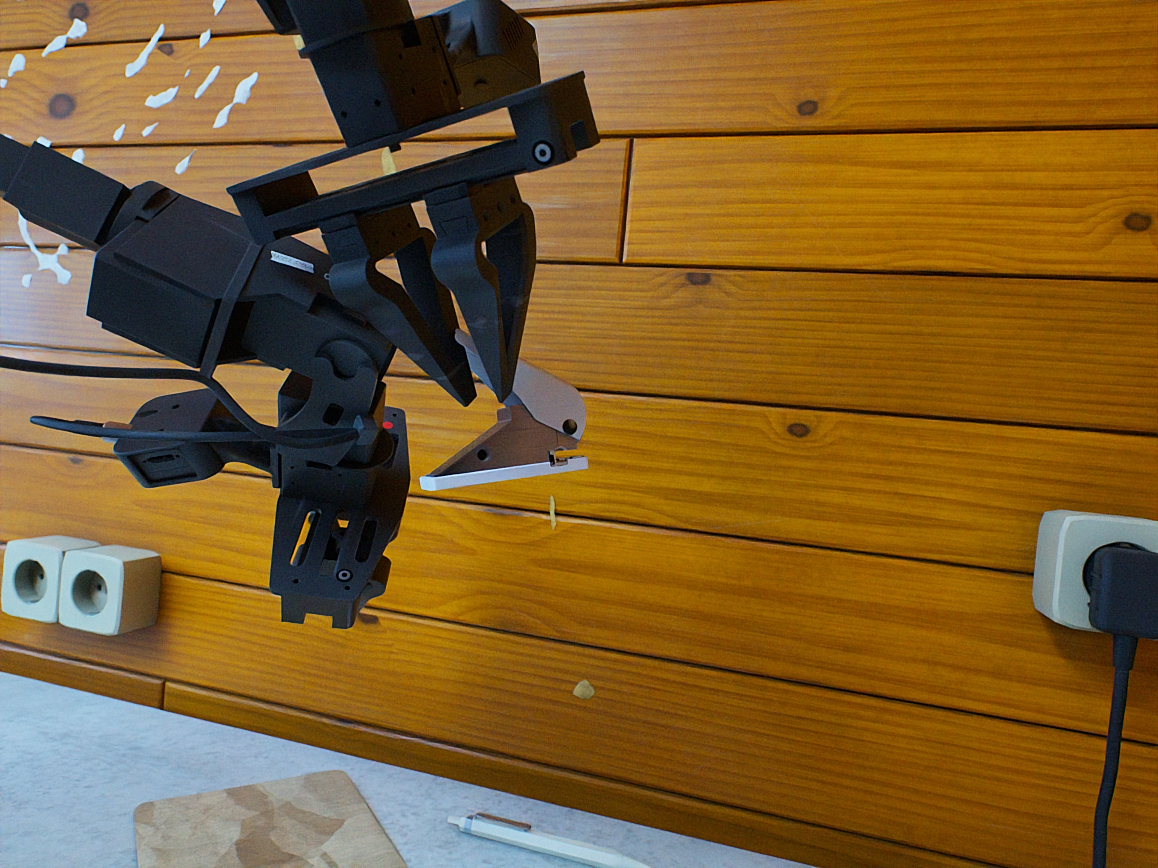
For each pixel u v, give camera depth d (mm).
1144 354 451
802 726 503
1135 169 453
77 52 683
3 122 706
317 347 328
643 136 541
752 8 517
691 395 526
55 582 631
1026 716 466
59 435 684
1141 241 452
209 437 334
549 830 492
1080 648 459
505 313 312
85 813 462
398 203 280
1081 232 461
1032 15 469
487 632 567
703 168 525
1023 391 468
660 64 534
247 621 625
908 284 487
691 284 526
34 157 288
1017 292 470
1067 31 464
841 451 498
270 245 329
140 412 389
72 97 684
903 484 487
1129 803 451
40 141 693
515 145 249
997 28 475
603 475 543
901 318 488
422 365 319
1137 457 451
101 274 283
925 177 485
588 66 549
